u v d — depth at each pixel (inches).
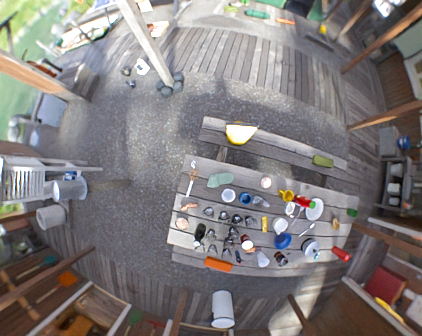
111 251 66.41
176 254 49.01
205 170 38.26
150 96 68.29
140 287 65.77
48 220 44.34
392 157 57.32
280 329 64.61
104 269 65.88
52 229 66.13
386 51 47.55
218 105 68.15
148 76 68.58
